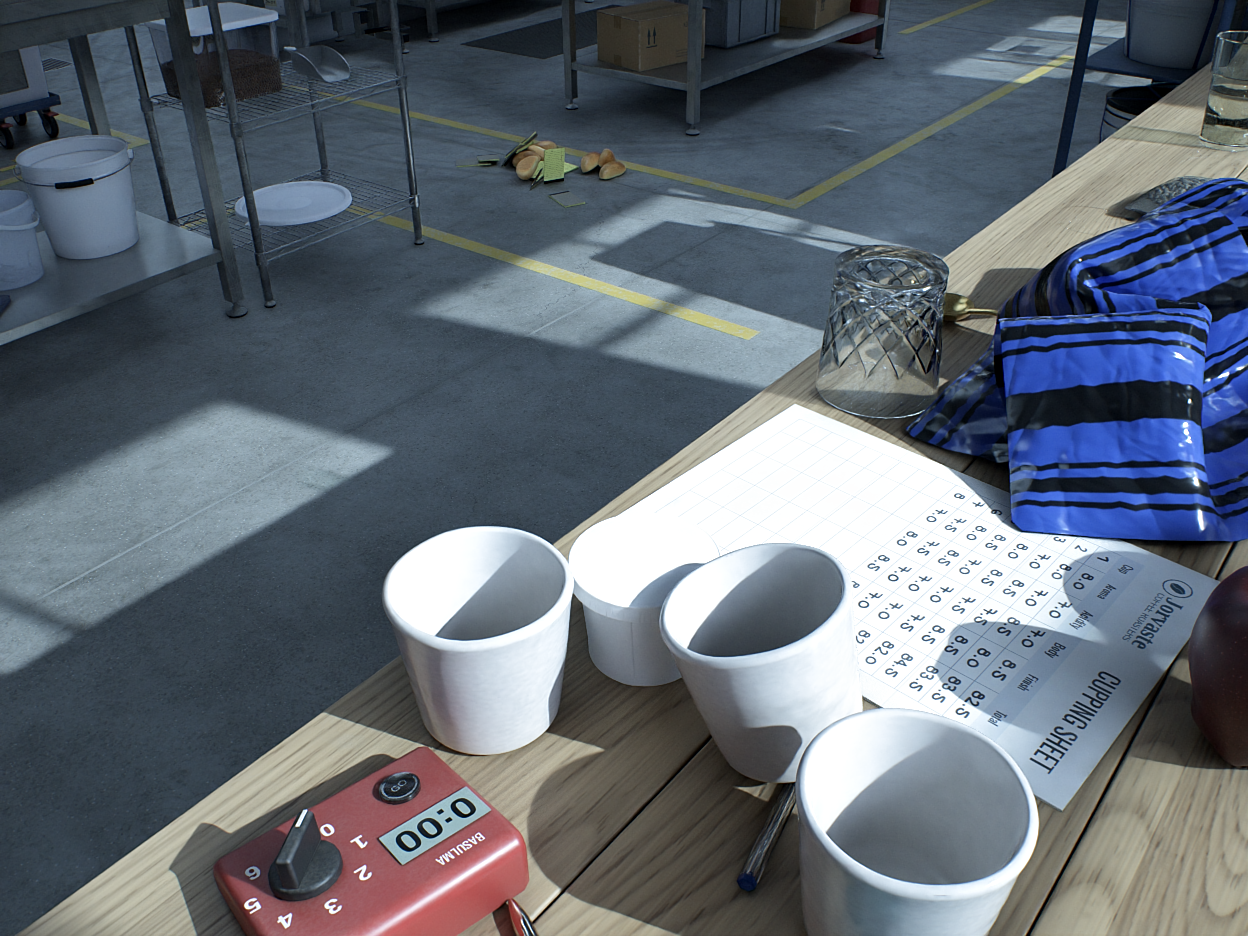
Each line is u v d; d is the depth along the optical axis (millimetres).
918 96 4849
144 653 1912
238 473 2388
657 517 570
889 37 5842
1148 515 634
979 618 585
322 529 2212
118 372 2788
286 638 1942
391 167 4116
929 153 4170
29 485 2360
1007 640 571
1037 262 987
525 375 2738
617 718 532
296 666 1882
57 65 5667
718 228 3545
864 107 4707
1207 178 1176
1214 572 617
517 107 4775
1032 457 670
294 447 2473
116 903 447
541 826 479
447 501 2288
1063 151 3242
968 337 864
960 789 424
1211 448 719
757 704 454
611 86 5047
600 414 2574
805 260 3318
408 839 439
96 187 2809
